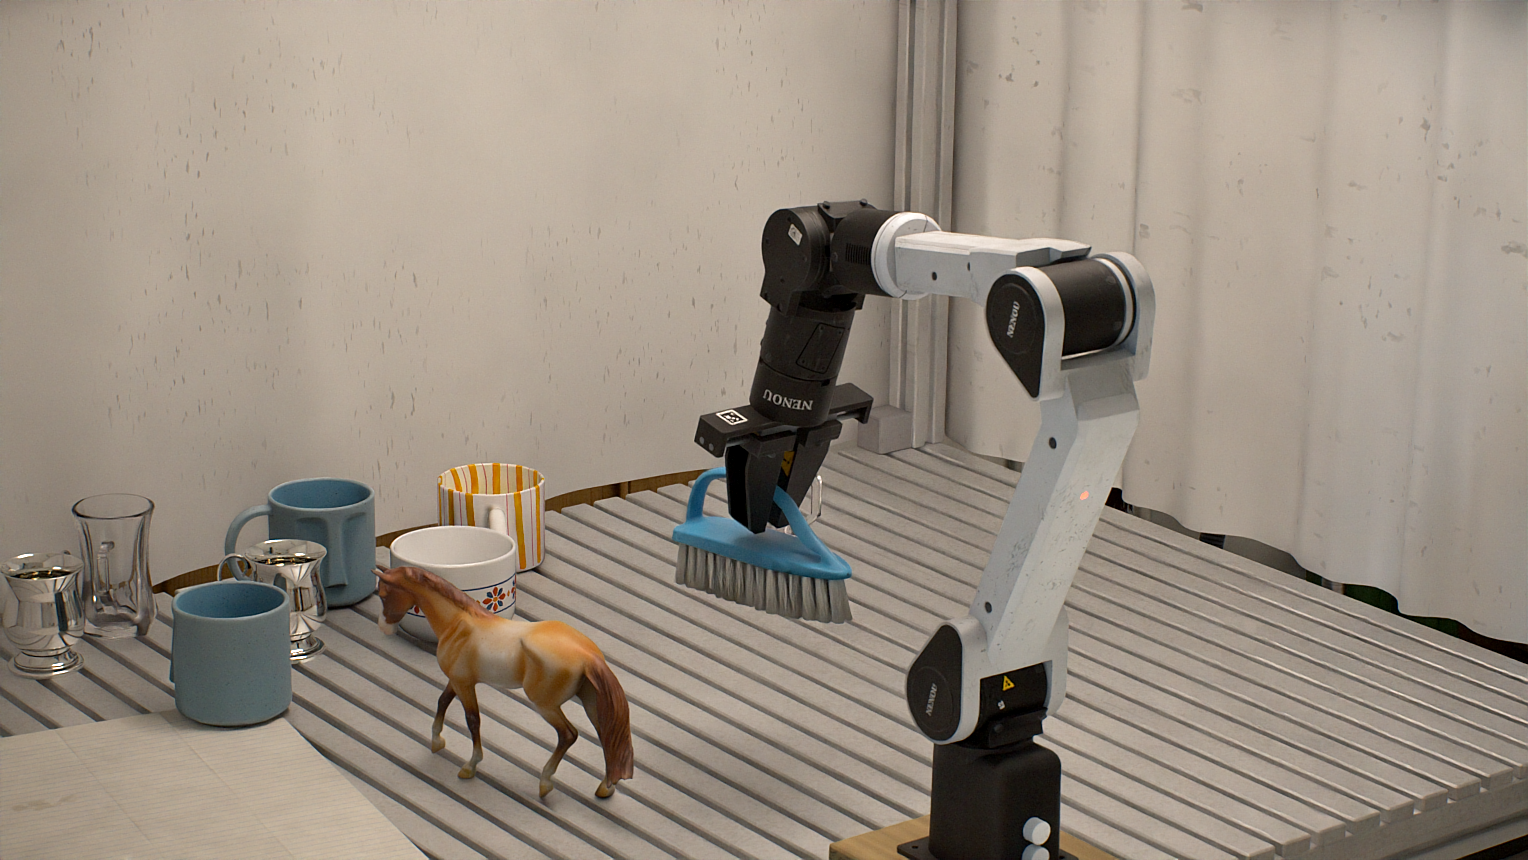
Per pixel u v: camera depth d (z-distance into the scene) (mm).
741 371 3170
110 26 2702
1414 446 2788
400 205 2918
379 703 2598
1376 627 2792
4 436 2744
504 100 2946
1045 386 2106
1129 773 2489
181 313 2820
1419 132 2757
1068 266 2127
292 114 2813
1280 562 4597
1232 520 3013
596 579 2880
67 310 2742
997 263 2148
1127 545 2988
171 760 2483
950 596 2857
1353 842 2413
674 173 3080
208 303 2833
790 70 3117
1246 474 2996
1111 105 3044
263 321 2856
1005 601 2199
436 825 2394
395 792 2435
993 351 3208
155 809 2396
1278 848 2373
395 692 2633
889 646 2734
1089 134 3059
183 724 2551
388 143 2897
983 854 2257
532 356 3033
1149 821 2401
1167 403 3048
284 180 2825
